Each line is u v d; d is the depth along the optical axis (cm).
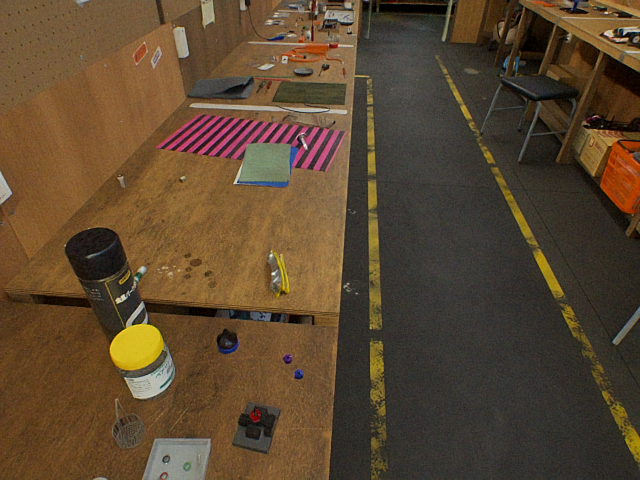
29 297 76.5
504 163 277.2
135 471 50.9
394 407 138.7
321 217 94.1
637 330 166.0
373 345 158.5
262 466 51.6
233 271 79.5
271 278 78.1
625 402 141.2
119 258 54.8
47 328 68.1
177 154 117.6
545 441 130.3
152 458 51.3
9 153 75.0
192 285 76.4
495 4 508.1
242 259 82.3
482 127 308.7
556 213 231.0
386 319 168.8
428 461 125.1
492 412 137.7
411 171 266.8
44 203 84.5
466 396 142.2
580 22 274.4
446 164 275.0
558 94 256.7
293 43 219.7
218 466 51.5
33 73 79.6
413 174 263.8
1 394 58.7
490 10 512.5
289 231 89.8
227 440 54.0
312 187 104.3
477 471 123.0
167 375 57.8
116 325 59.5
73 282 76.6
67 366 62.5
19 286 75.6
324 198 100.4
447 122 331.0
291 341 66.7
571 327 166.8
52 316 70.1
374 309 173.0
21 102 77.0
